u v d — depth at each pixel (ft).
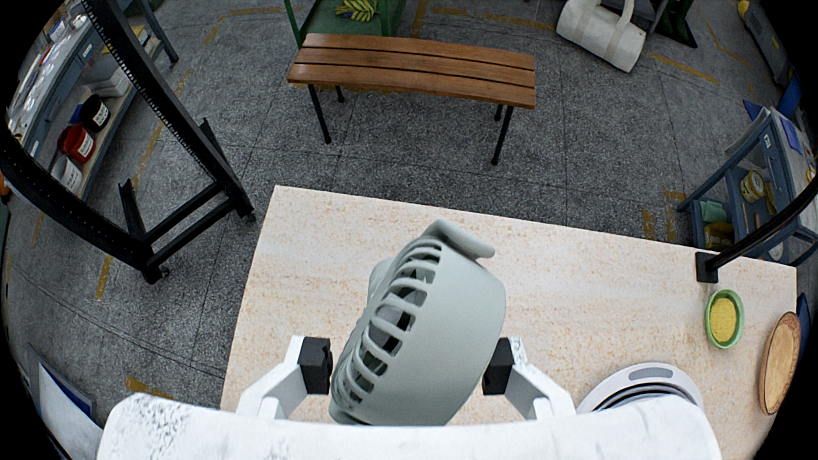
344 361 0.481
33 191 2.431
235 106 6.166
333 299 2.099
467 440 0.321
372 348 0.407
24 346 4.470
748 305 1.947
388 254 2.185
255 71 6.454
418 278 0.558
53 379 4.033
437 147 5.712
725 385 1.764
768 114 3.004
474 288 0.452
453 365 0.407
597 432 0.313
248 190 5.548
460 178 5.516
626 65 6.054
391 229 2.239
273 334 2.031
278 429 0.326
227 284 5.028
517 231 2.214
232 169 5.367
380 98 6.082
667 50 6.620
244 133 5.938
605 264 2.121
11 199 5.855
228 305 4.919
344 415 0.499
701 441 0.261
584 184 5.441
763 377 1.571
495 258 2.159
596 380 1.880
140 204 5.541
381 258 2.178
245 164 5.718
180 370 4.574
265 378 0.413
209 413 0.332
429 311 0.416
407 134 5.810
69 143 4.840
